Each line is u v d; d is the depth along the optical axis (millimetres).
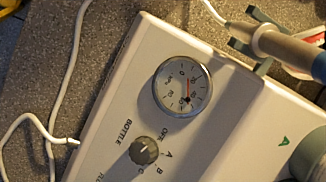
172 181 282
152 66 288
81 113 372
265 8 389
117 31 341
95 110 330
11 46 1098
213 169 264
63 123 370
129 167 304
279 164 287
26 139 363
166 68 279
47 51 325
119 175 310
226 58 259
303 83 475
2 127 345
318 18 426
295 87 473
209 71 263
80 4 314
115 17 333
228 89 256
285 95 247
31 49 317
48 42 321
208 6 334
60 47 328
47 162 388
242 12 381
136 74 296
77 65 343
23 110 345
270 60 261
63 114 365
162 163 286
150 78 289
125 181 307
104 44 343
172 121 280
